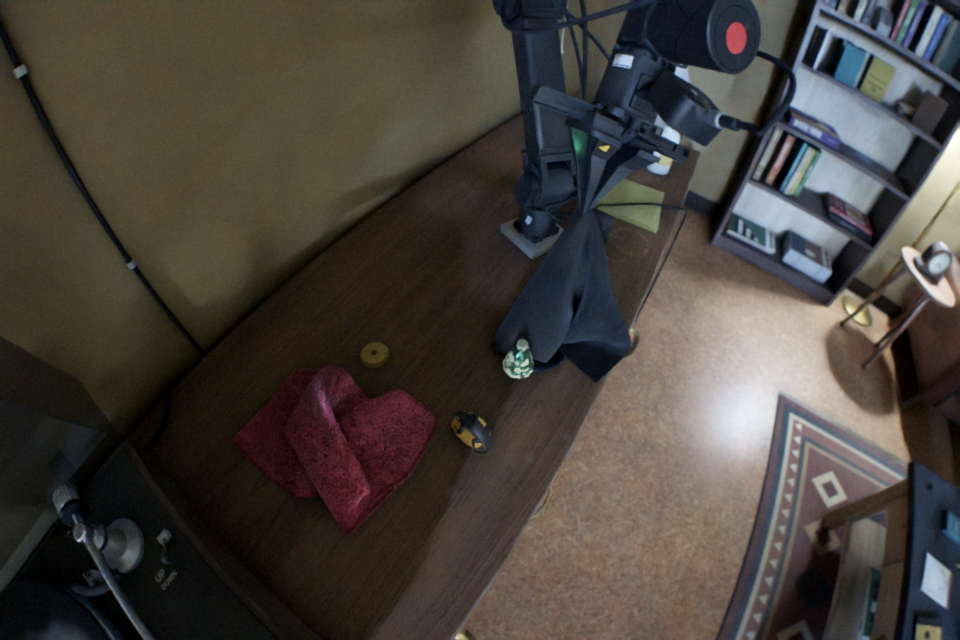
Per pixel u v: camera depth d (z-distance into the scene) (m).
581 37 1.064
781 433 1.233
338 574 0.327
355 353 0.486
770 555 0.963
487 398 0.454
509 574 0.985
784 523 1.023
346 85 0.487
